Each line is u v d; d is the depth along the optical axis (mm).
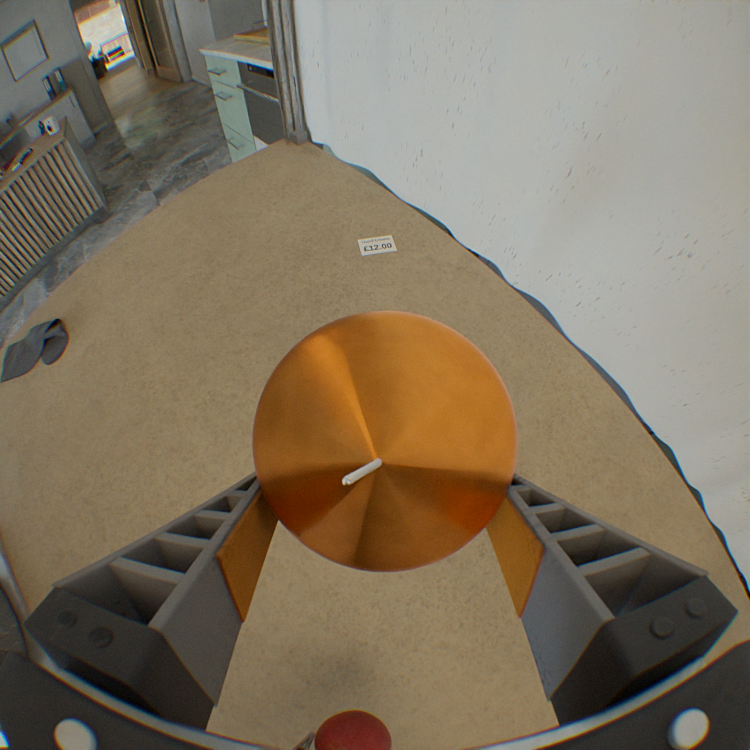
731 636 244
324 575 353
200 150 2013
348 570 357
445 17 256
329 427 75
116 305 493
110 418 417
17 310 1485
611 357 433
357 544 79
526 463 406
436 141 437
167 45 2305
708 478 340
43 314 491
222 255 529
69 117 1874
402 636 324
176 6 1790
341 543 80
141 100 2744
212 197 593
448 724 268
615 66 173
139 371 446
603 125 235
